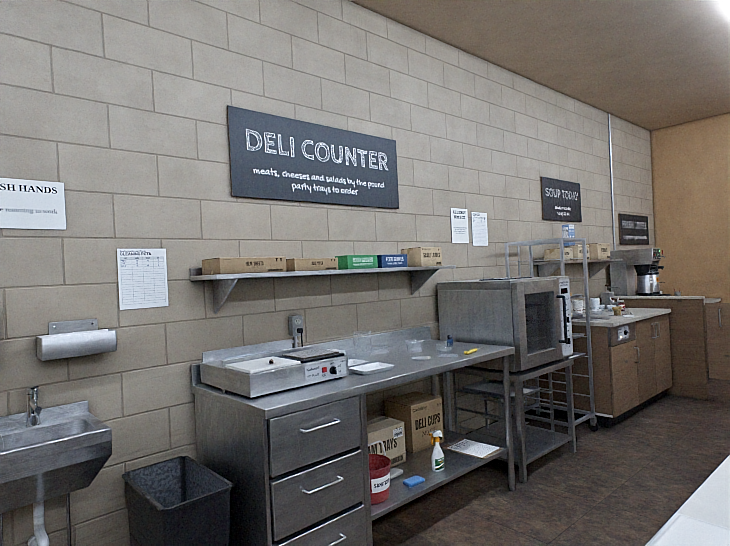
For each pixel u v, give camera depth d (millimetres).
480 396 4058
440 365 2627
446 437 3358
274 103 2823
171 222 2409
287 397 2088
